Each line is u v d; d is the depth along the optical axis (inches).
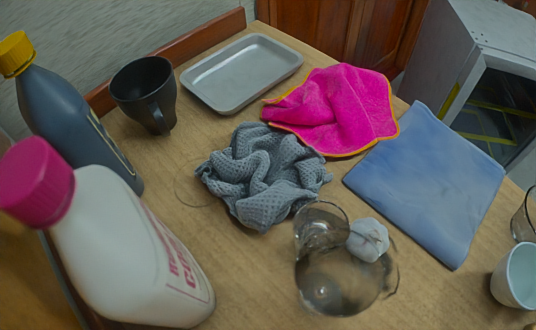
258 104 17.50
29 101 7.78
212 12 21.08
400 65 71.58
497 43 25.54
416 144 15.51
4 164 4.02
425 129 15.95
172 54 18.60
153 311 6.58
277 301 11.68
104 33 15.77
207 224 13.56
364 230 11.50
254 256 12.73
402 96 49.72
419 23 59.15
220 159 13.56
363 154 15.46
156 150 15.89
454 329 10.55
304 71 19.07
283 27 33.56
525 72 24.46
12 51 6.55
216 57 18.86
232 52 19.58
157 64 14.93
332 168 15.04
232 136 14.81
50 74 8.56
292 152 13.89
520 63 23.86
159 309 6.76
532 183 53.64
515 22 29.24
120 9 15.51
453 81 30.65
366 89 17.55
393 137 15.50
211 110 17.34
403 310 11.22
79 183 5.70
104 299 5.36
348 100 15.63
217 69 19.21
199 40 19.50
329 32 41.59
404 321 10.97
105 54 16.79
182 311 8.18
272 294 11.84
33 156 4.08
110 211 5.92
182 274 7.73
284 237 13.18
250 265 12.52
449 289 11.53
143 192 14.49
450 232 12.59
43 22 12.18
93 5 13.97
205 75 18.87
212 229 13.42
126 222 6.12
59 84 8.53
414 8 57.41
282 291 11.90
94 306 5.40
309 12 35.06
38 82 7.83
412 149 15.32
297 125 16.43
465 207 13.37
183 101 17.85
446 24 31.56
